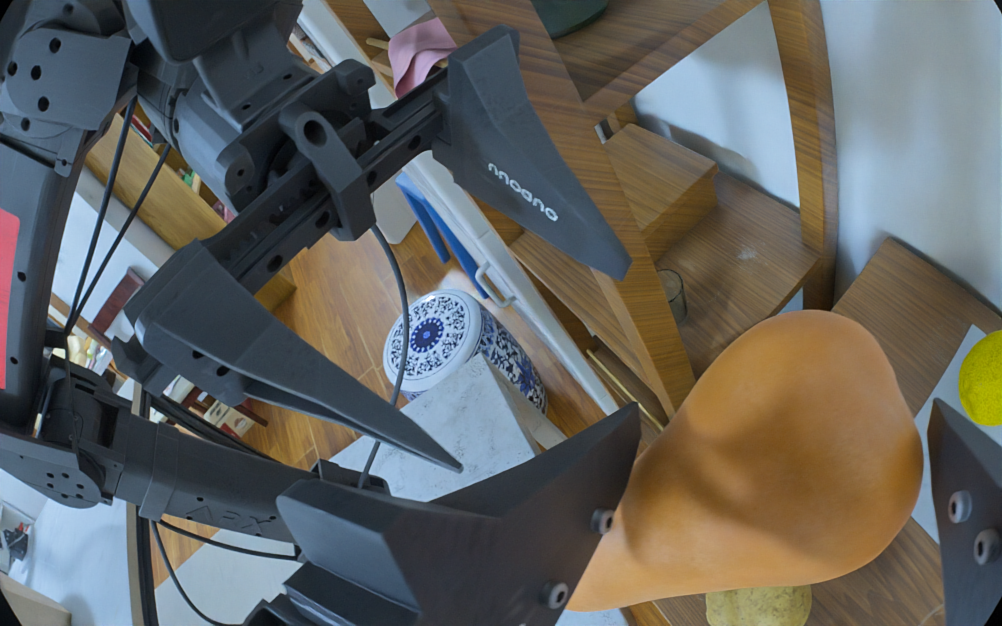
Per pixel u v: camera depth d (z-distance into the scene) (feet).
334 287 8.126
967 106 0.765
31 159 0.436
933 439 0.260
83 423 0.772
